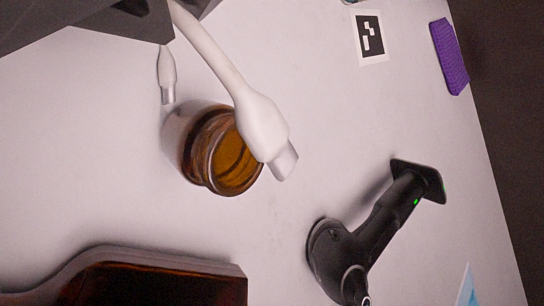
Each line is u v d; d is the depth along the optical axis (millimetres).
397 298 290
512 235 553
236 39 240
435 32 547
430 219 374
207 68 215
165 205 172
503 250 516
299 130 261
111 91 169
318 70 301
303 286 221
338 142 292
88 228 146
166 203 173
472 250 432
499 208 559
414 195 280
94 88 163
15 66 144
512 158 563
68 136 150
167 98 181
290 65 275
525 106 553
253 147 63
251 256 199
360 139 318
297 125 261
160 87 188
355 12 385
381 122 356
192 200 183
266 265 205
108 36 175
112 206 155
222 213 194
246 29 250
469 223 450
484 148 594
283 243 219
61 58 157
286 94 262
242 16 251
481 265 439
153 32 65
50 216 138
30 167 138
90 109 160
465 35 656
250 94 66
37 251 132
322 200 257
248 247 200
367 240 225
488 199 533
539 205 524
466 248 421
